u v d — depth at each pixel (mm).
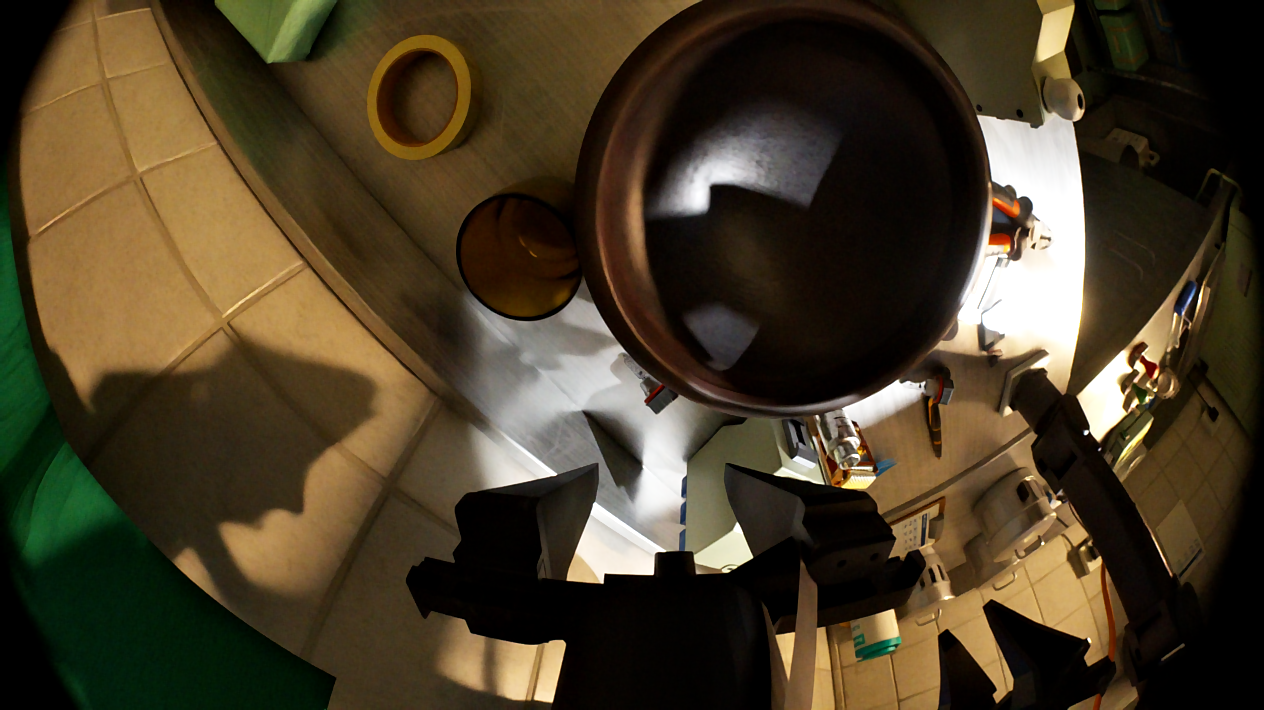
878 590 80
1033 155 151
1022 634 77
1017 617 87
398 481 201
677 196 216
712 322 248
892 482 402
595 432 370
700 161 205
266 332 161
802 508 96
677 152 196
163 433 83
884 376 200
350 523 161
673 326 236
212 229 136
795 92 165
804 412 221
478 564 99
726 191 223
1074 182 142
